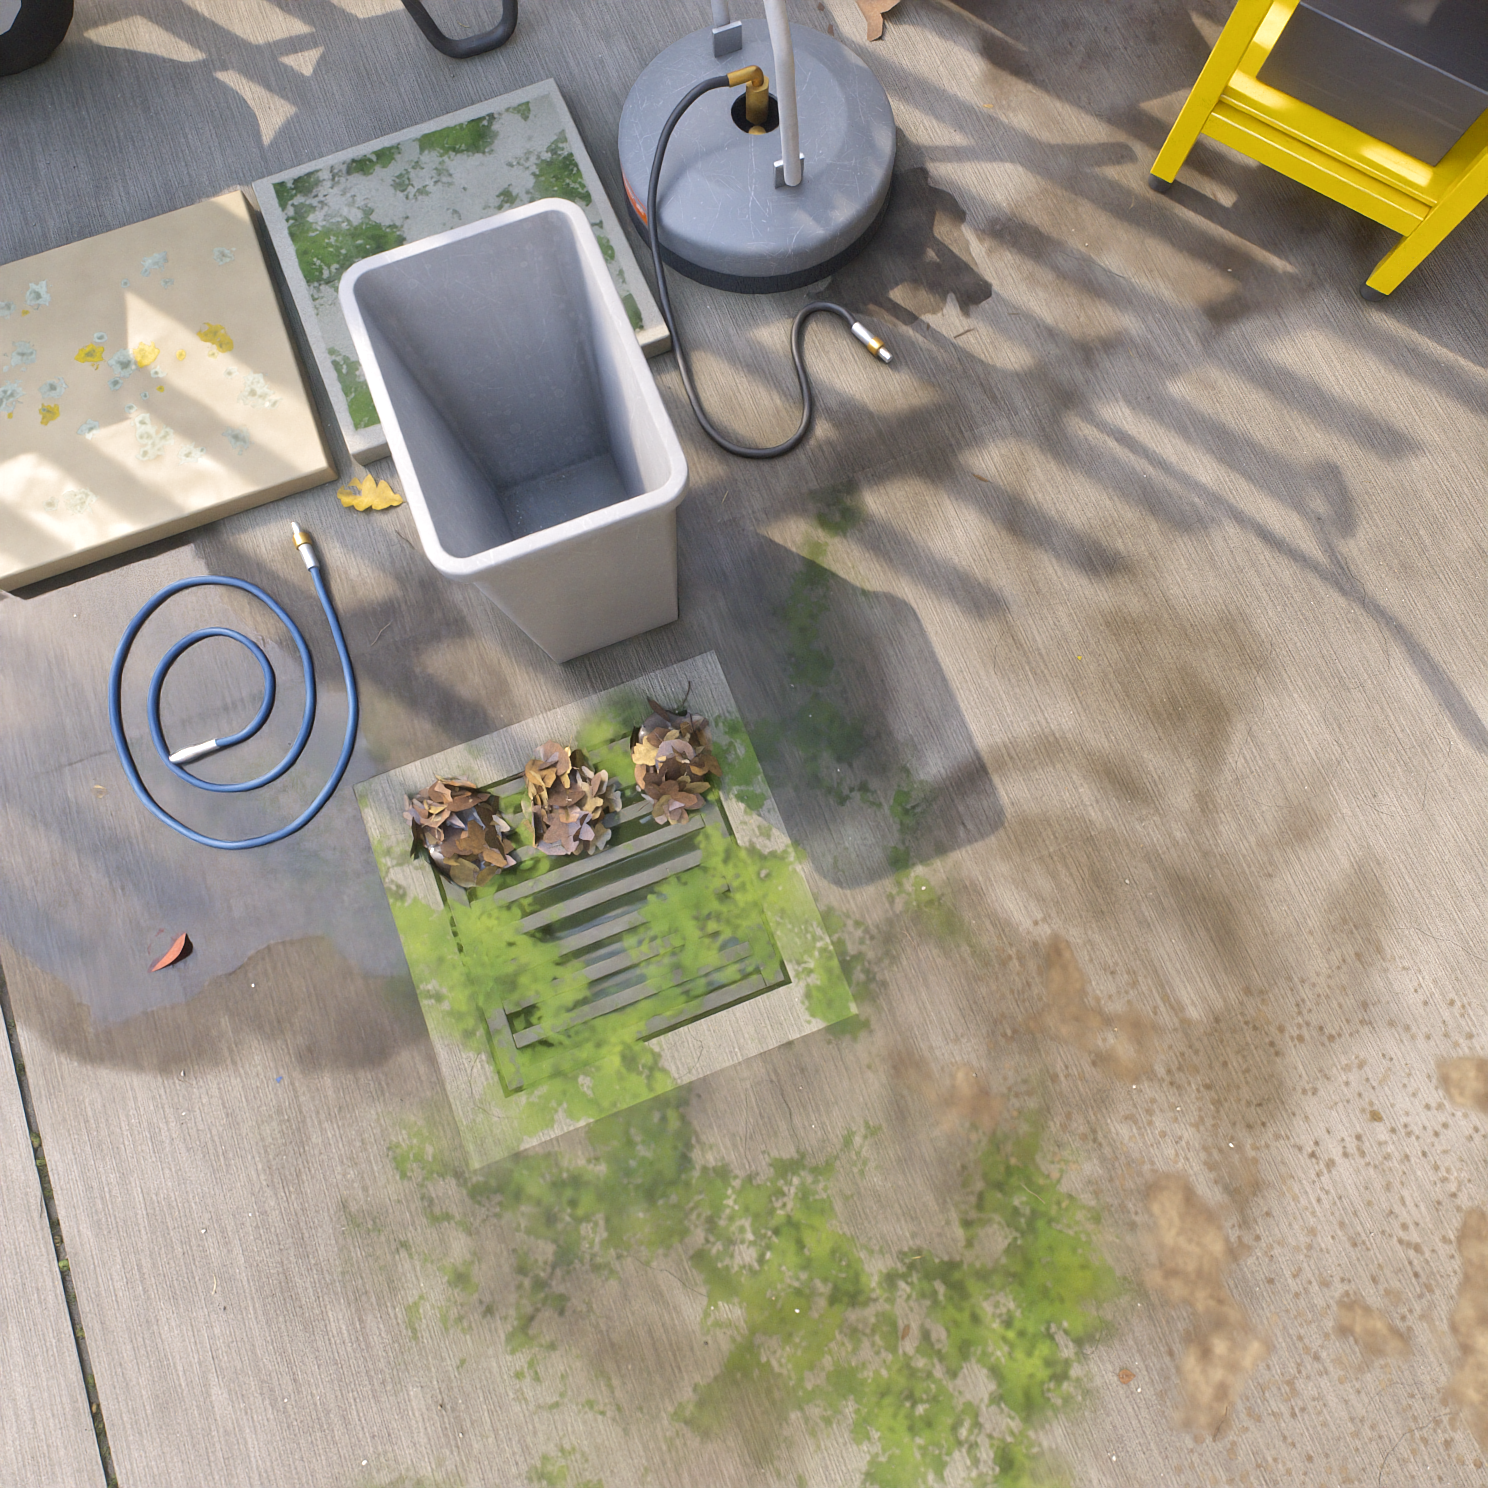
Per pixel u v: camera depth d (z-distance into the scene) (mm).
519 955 1129
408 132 1326
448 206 1301
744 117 1304
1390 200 1179
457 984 1122
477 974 1125
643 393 838
